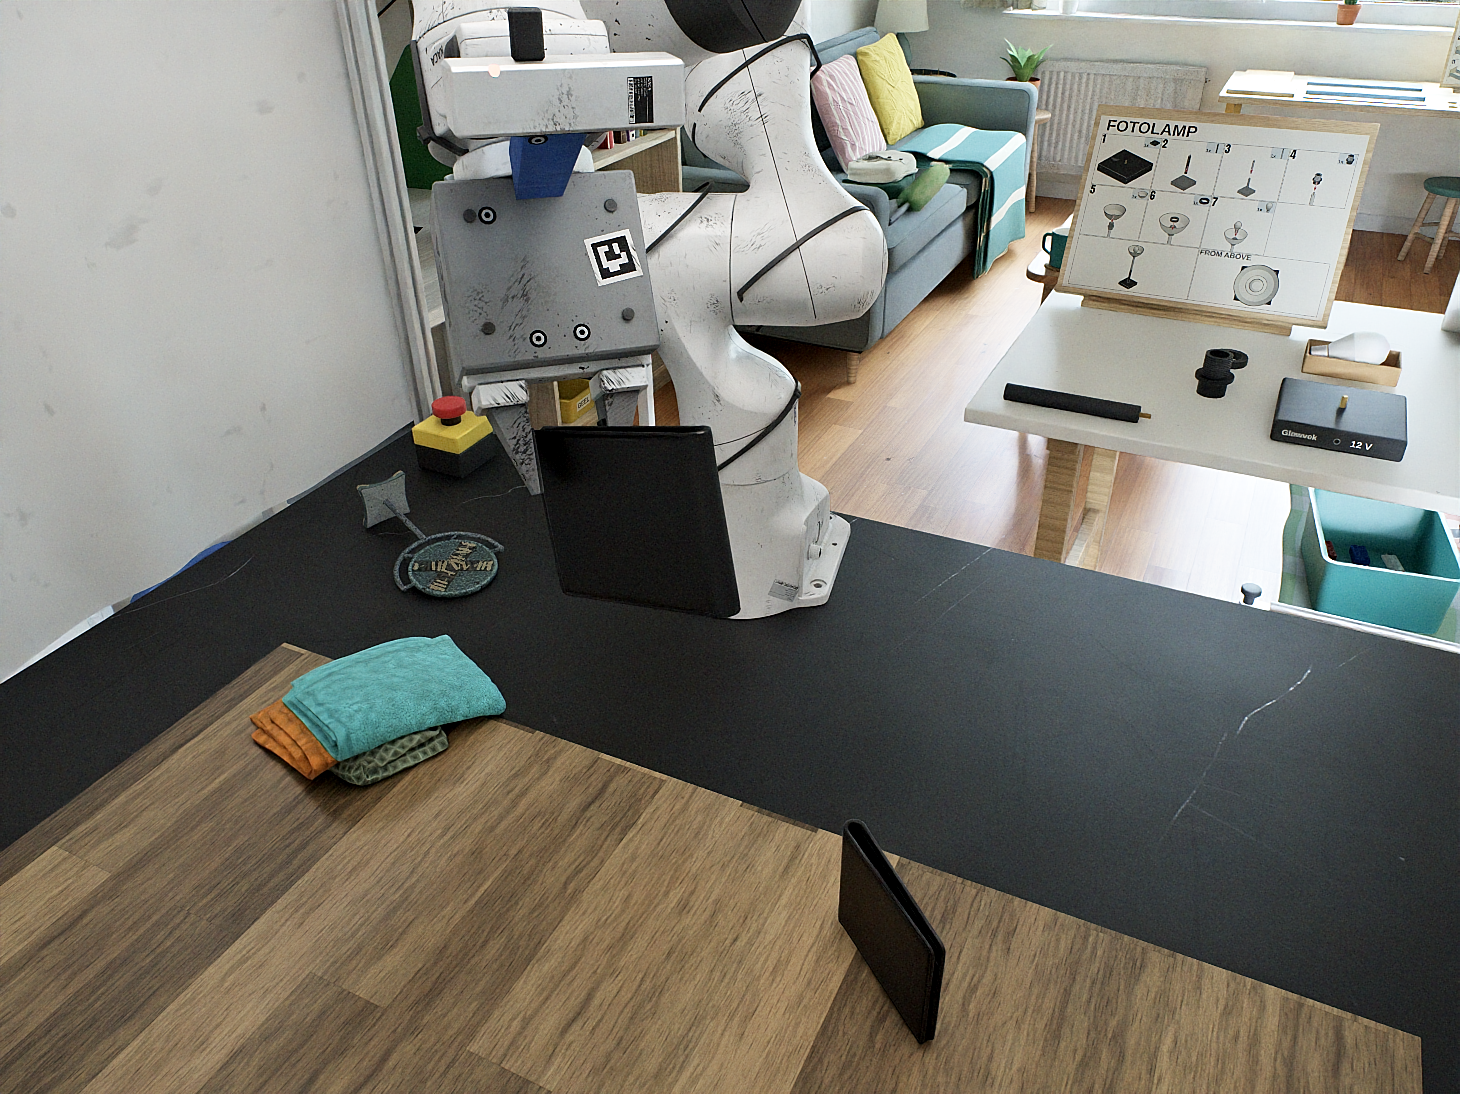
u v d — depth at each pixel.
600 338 0.527
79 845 0.838
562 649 1.039
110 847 0.836
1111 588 1.108
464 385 0.532
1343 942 0.750
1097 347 1.793
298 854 0.827
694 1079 0.671
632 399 0.548
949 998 0.715
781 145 0.908
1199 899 0.782
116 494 1.080
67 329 0.998
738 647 1.037
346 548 1.196
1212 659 1.010
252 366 1.200
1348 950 0.744
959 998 0.715
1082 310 1.935
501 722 0.949
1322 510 2.631
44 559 1.037
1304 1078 0.665
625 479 0.524
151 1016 0.714
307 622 1.082
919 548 1.177
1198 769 0.891
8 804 0.880
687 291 0.919
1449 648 1.755
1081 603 1.087
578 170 0.529
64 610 1.067
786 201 0.901
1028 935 0.755
